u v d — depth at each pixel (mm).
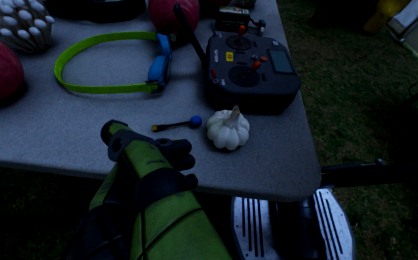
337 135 1199
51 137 206
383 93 1519
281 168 215
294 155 227
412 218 932
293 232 535
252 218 623
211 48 268
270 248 578
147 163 64
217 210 853
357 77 1614
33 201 794
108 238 50
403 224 897
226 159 214
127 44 323
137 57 305
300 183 206
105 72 276
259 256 562
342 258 583
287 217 570
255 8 474
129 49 315
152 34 305
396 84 1613
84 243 50
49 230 740
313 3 2529
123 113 236
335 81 1525
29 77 254
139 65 294
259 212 636
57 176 844
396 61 1856
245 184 199
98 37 300
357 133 1229
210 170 204
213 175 201
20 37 260
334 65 1663
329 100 1394
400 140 1234
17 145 196
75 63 280
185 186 61
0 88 199
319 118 1271
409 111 1421
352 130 1239
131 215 58
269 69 253
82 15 336
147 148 73
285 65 262
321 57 1744
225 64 249
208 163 208
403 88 1593
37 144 199
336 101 1396
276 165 216
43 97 237
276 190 198
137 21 372
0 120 211
